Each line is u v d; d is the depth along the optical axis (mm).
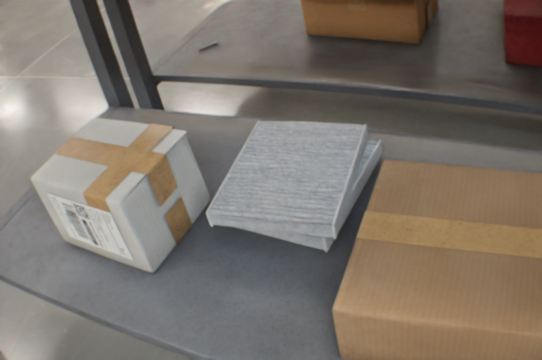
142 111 1255
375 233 677
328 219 800
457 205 684
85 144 902
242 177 913
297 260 819
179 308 791
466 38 1237
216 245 877
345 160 891
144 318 788
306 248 834
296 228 813
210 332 747
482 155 911
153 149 849
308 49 1327
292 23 1465
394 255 645
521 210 652
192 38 1520
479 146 930
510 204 664
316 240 817
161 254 862
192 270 845
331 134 950
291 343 709
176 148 864
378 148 944
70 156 883
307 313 741
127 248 836
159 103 1432
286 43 1375
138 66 1333
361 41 1310
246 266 830
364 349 637
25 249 961
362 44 1297
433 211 685
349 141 924
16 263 935
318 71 1234
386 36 1279
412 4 1189
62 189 823
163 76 1379
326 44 1330
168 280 838
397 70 1175
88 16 1148
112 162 841
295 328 726
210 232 902
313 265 805
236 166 930
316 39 1361
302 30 1418
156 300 811
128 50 1307
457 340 567
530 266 583
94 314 810
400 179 744
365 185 914
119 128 918
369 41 1303
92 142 901
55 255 932
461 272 603
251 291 791
